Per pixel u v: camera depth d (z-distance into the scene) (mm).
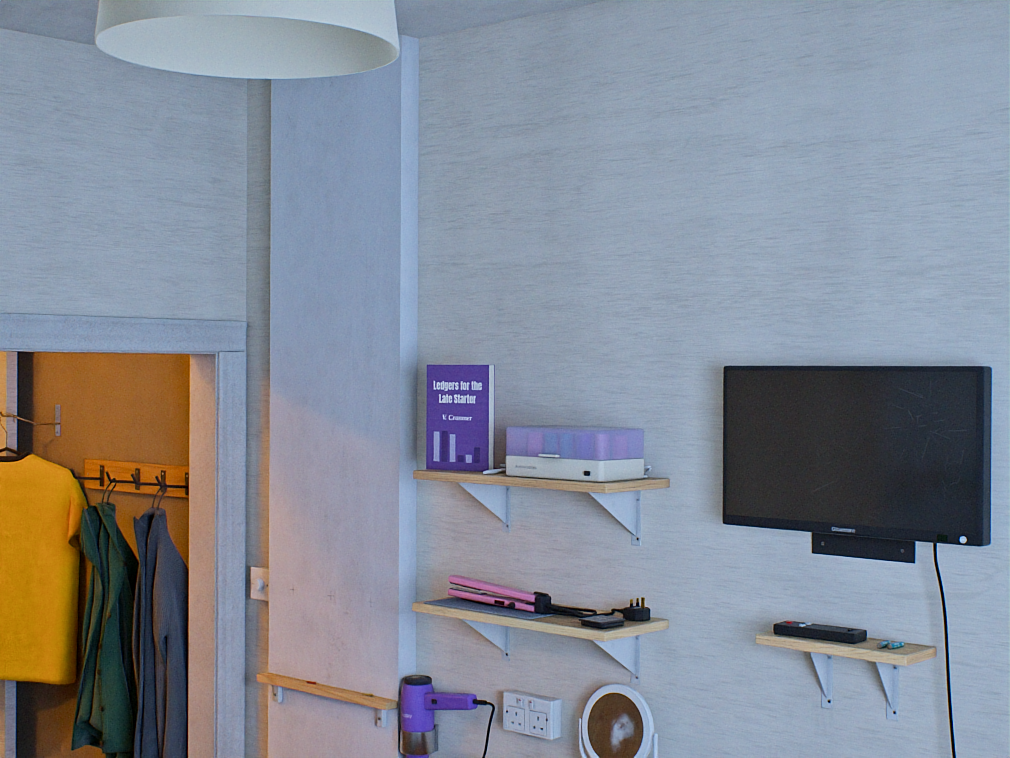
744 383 2992
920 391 2738
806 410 2898
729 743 3105
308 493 3911
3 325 3626
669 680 3208
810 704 2977
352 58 1838
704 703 3147
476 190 3589
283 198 3980
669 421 3208
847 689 2922
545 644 3442
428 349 3698
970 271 2753
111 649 4382
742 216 3085
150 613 4237
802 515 2903
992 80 2725
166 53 1823
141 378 4520
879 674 2876
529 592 3285
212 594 4117
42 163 3716
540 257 3453
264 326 4127
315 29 1860
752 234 3068
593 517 3348
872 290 2886
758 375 2970
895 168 2854
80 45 3792
